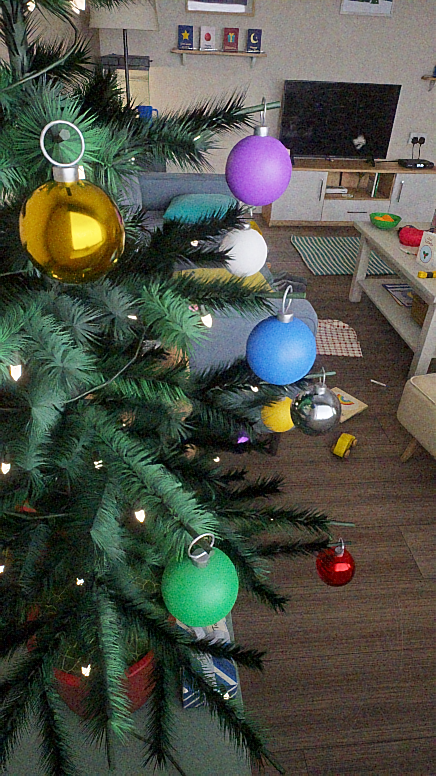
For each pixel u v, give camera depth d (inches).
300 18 145.39
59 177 8.48
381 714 44.94
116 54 142.90
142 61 125.21
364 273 113.54
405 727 44.16
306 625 51.55
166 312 13.02
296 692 46.18
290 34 147.34
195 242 17.83
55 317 13.68
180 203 102.47
